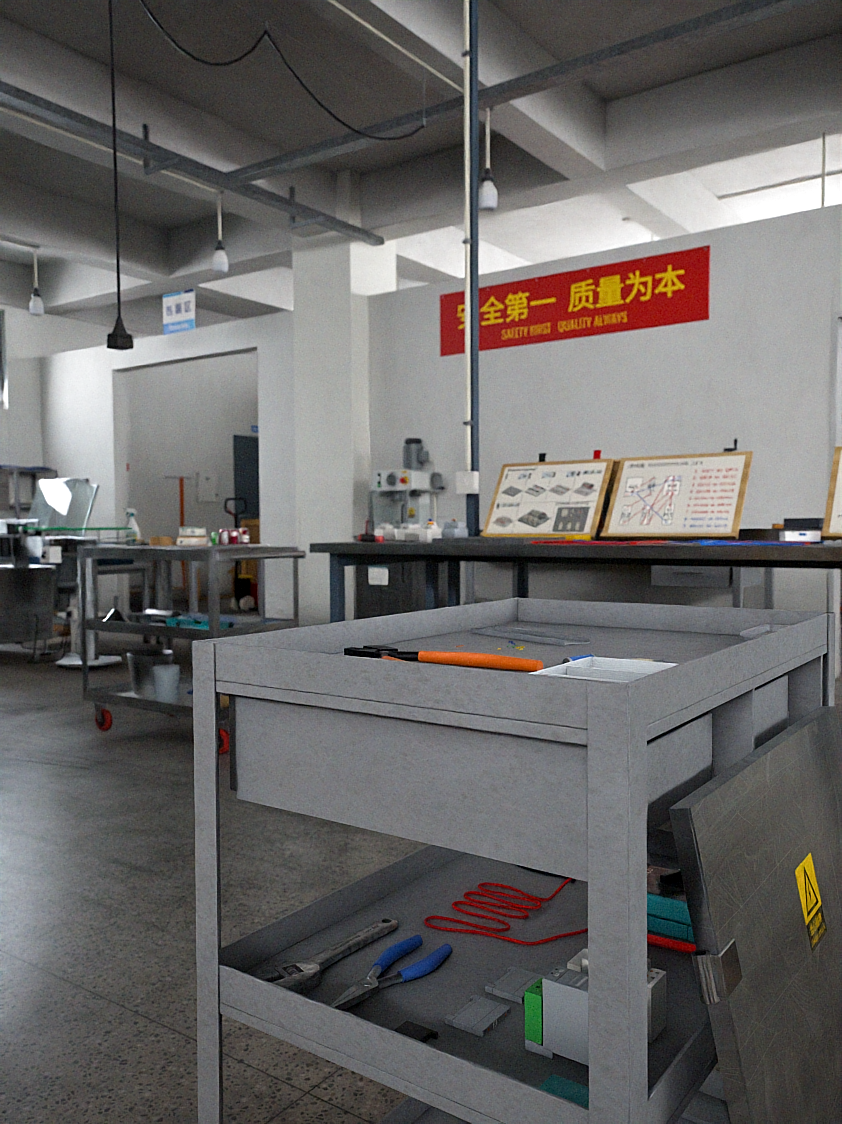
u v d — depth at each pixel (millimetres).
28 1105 1491
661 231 7268
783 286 5488
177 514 11373
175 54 5376
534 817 721
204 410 11688
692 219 7319
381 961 945
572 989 780
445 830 771
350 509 7199
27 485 9774
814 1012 839
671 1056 799
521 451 6543
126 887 2369
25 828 2842
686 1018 860
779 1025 766
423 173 6840
